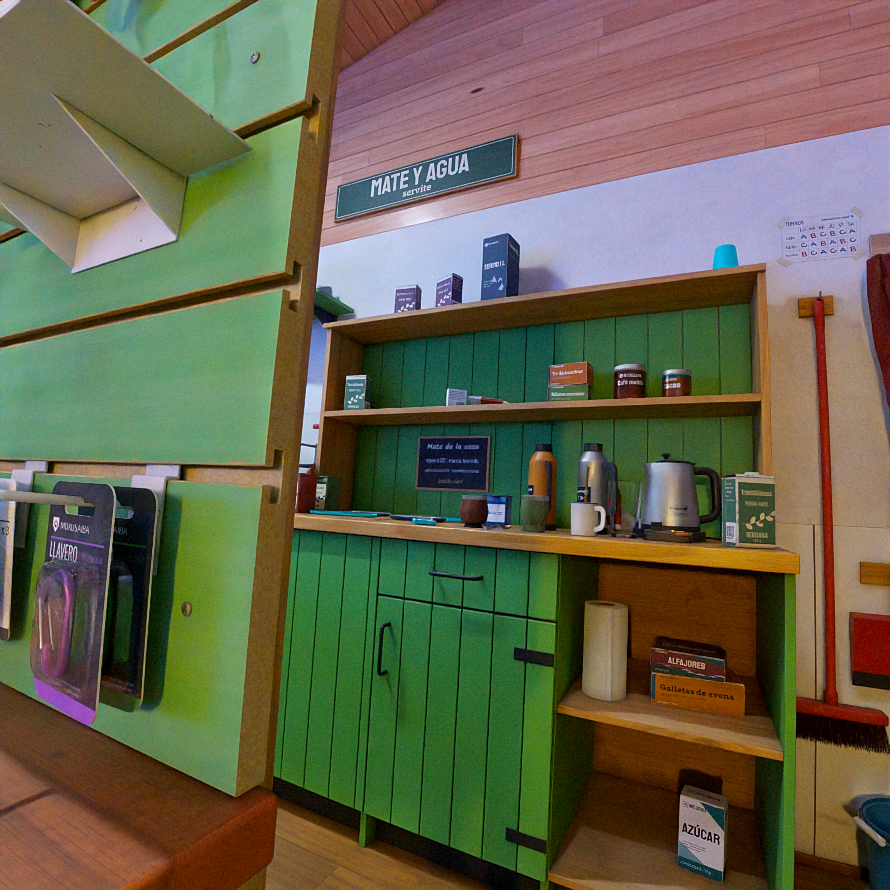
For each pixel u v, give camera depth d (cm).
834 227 152.1
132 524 25.5
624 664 124.9
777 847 100.4
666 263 174.0
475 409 173.0
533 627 120.6
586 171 192.0
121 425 30.1
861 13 155.7
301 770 145.0
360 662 140.9
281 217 26.1
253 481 26.1
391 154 237.8
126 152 27.1
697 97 176.5
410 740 130.8
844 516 141.8
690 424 162.3
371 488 214.8
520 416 178.7
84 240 35.0
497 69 217.1
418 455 205.6
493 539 126.0
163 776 23.7
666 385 154.5
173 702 24.9
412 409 184.4
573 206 192.5
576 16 203.1
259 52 29.1
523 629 121.6
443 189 218.9
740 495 110.1
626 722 111.2
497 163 208.3
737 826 132.7
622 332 176.1
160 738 25.0
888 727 130.6
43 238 33.4
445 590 132.2
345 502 215.2
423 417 192.3
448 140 223.7
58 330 37.8
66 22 19.8
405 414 187.9
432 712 129.1
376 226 235.7
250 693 23.3
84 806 20.9
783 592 101.8
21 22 19.8
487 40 222.2
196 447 26.6
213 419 26.3
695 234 170.8
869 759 131.4
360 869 126.2
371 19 238.7
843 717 129.0
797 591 144.4
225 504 25.0
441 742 126.9
